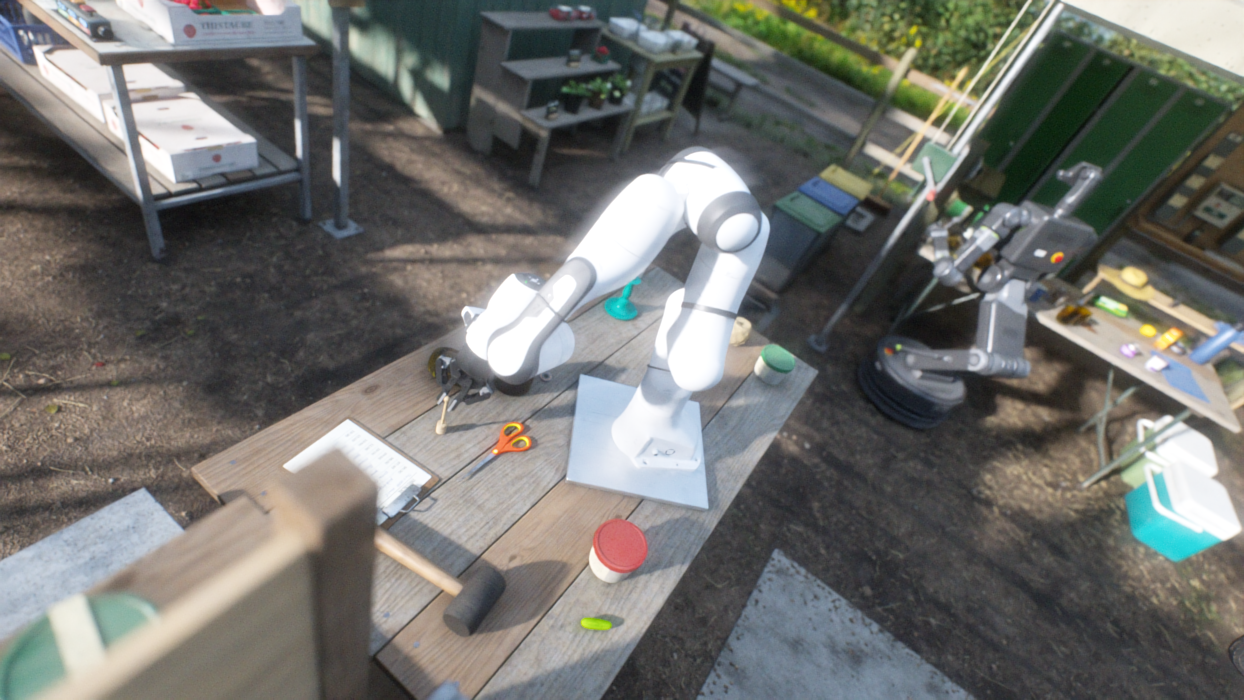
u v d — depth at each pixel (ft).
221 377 6.839
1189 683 8.035
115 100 6.402
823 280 13.500
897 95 28.689
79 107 8.153
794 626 6.775
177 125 7.920
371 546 1.280
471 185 11.721
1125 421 13.051
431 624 3.180
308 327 7.793
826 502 8.394
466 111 12.996
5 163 8.250
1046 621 8.047
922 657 7.023
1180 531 9.624
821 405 10.025
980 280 9.059
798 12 36.022
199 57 6.627
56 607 1.429
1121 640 8.227
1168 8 6.963
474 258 10.008
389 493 3.638
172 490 5.765
